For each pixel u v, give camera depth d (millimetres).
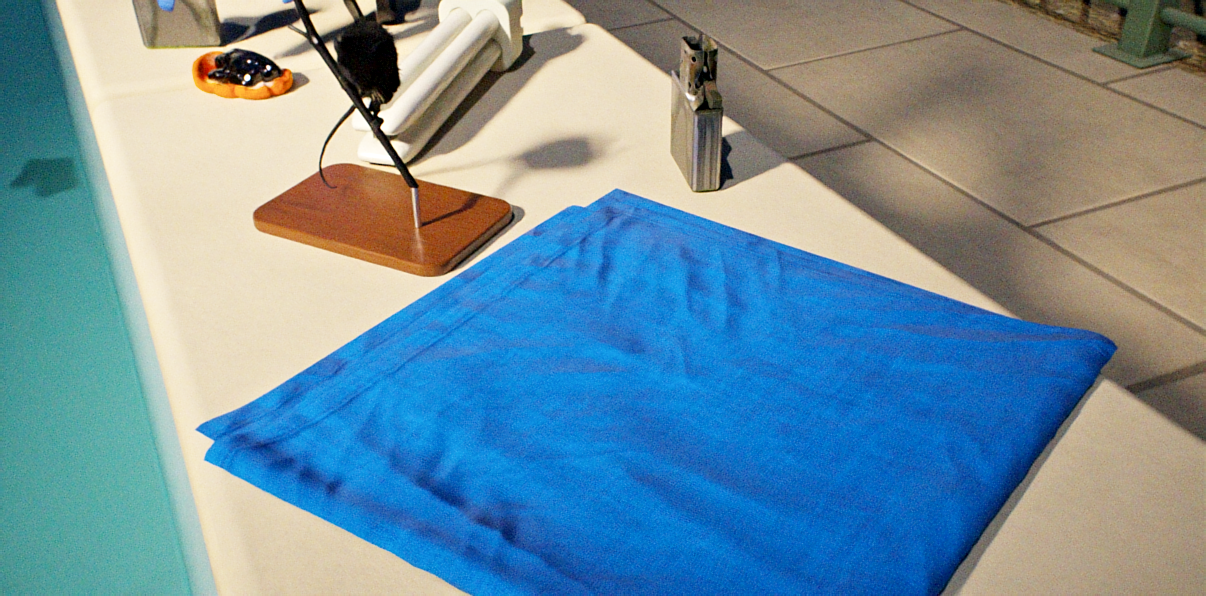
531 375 337
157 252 412
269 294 387
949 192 1567
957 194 1561
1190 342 1263
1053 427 313
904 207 1535
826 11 2193
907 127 1746
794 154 1683
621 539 280
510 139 488
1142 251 1424
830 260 395
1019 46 2007
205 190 452
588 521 285
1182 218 1488
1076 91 1838
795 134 1740
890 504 287
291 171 465
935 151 1674
